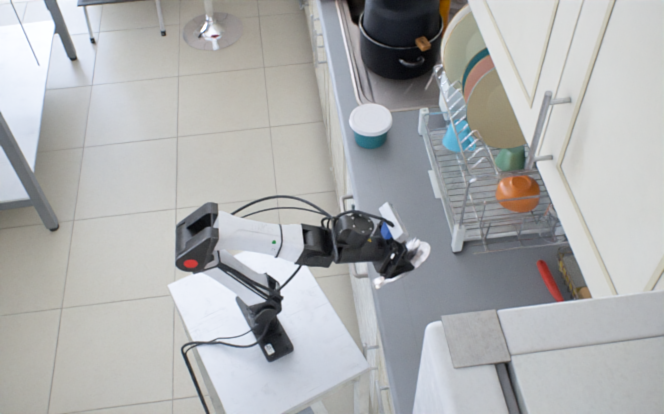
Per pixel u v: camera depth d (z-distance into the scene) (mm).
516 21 1290
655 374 574
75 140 3412
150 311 2794
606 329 601
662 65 822
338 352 1643
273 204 3120
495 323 608
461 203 1925
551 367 581
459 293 1750
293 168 3252
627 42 896
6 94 3283
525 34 1252
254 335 1667
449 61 1787
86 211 3129
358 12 2755
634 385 569
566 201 1152
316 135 3382
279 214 3083
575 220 1124
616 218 982
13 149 2671
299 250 1428
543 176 1242
